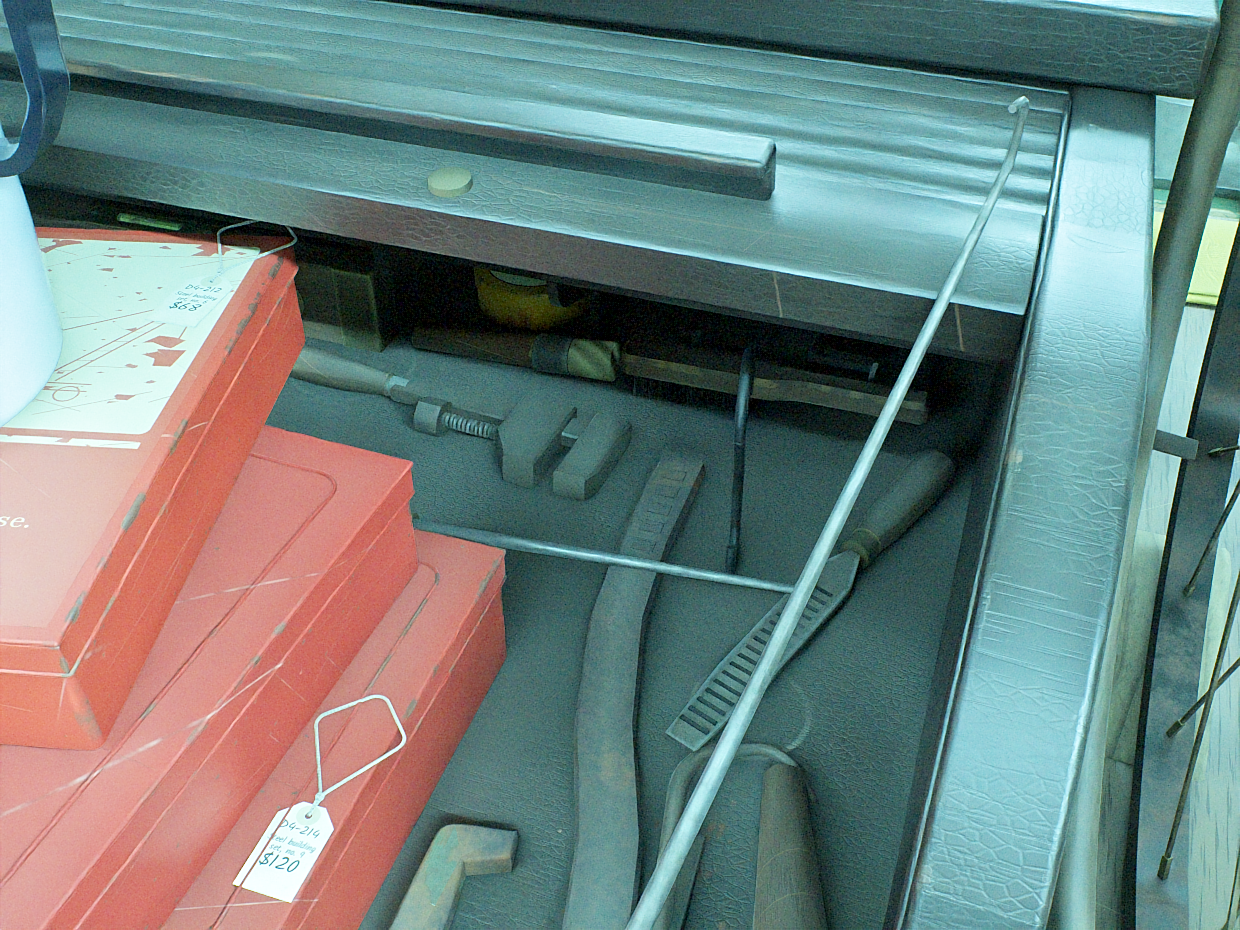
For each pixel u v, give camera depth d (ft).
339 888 1.600
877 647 2.107
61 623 1.267
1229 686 2.084
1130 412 1.164
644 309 2.944
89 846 1.279
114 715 1.396
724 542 2.310
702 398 2.665
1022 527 1.128
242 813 1.549
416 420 2.522
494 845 1.753
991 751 1.081
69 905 1.242
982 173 1.526
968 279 1.315
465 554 1.930
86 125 1.609
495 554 1.930
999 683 1.089
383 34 1.901
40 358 1.536
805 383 2.534
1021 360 1.248
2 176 1.345
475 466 2.481
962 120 1.660
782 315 1.406
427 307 2.946
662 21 1.858
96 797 1.327
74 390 1.583
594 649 2.044
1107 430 1.158
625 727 1.918
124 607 1.408
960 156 1.570
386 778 1.656
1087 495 1.130
